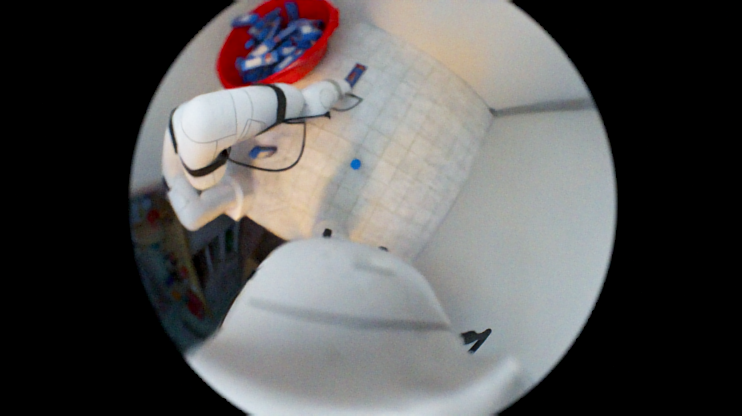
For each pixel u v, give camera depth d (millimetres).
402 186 483
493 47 168
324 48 269
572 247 104
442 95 399
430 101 405
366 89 379
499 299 211
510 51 142
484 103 411
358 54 333
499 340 150
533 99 213
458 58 288
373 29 296
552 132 181
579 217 103
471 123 436
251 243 1431
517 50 125
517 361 87
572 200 124
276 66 247
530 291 155
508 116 353
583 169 101
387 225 519
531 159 250
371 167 456
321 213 483
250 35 185
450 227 485
